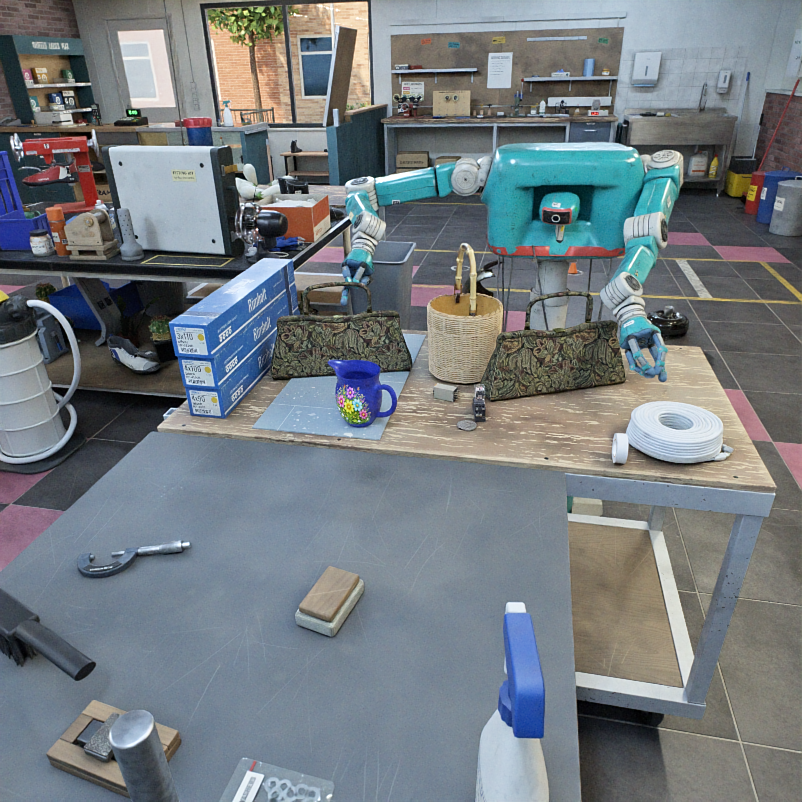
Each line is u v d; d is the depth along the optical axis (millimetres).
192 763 682
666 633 1581
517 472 1157
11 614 788
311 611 828
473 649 807
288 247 2722
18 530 2290
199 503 1093
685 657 1514
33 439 2622
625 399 1422
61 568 956
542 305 1909
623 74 7794
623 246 1810
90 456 2726
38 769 679
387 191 1850
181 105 9108
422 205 7568
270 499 1100
